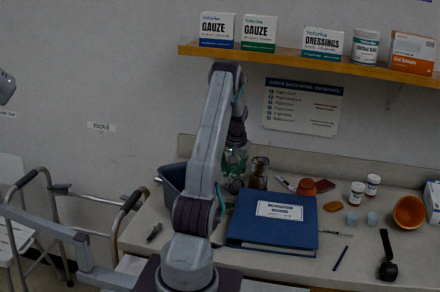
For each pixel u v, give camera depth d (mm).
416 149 1442
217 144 740
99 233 1874
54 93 1705
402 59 1169
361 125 1459
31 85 1717
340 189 1473
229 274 779
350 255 1109
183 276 675
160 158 1714
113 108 1667
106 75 1611
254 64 1460
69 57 1615
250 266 1058
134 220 1226
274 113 1512
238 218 1208
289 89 1461
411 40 1136
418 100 1366
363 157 1508
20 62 1681
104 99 1659
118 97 1640
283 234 1141
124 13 1485
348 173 1527
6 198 1459
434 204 1255
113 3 1477
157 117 1637
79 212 1959
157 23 1475
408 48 1149
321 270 1048
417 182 1473
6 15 1598
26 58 1665
